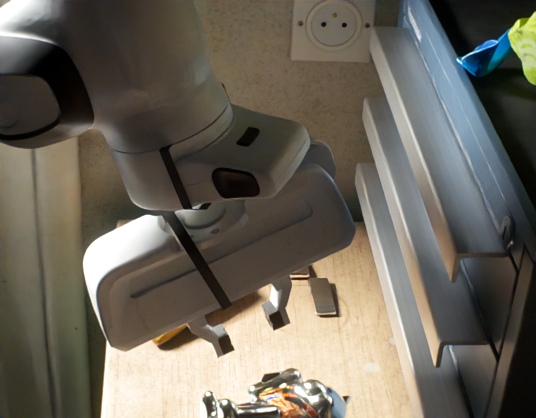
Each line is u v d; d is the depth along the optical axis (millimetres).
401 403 952
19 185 1157
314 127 1164
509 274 691
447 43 870
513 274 683
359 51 1110
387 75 923
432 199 759
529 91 828
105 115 708
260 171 694
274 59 1118
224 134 722
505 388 697
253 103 1143
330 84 1138
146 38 669
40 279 1224
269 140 718
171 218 770
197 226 769
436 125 840
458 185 766
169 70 683
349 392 960
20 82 693
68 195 1154
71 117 700
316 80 1134
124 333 775
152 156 708
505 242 687
